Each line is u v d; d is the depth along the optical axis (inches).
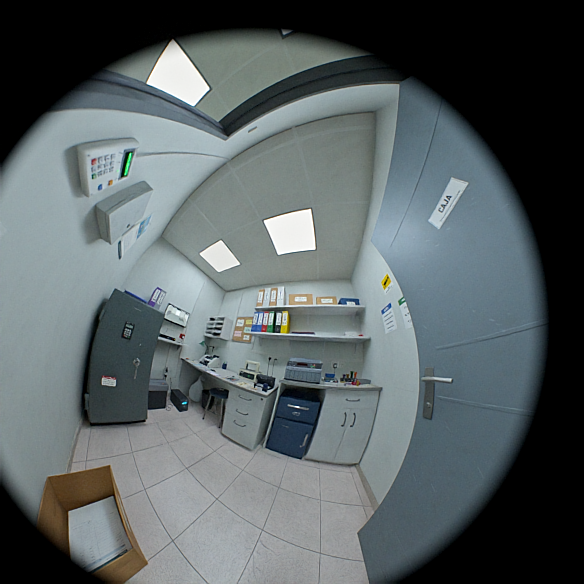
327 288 56.36
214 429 36.00
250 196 24.34
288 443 25.49
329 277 56.02
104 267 9.65
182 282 61.79
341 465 12.24
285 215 29.87
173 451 15.92
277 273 66.99
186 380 62.97
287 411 31.85
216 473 13.33
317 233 33.27
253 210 30.29
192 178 11.79
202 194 22.61
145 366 26.35
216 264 66.89
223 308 93.99
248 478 13.20
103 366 13.15
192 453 18.36
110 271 13.15
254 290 84.04
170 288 54.68
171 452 15.17
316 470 13.70
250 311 78.31
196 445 22.70
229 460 19.68
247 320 76.06
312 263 50.97
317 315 54.88
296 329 58.37
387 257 11.61
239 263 63.92
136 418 17.86
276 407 35.62
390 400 12.01
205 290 80.42
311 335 44.14
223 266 68.33
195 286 71.68
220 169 13.81
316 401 29.84
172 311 54.72
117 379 16.41
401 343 13.14
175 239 44.90
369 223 16.41
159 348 49.60
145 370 26.10
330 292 54.67
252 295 83.07
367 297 32.53
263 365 60.00
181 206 26.25
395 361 14.49
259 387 40.59
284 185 18.23
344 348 42.03
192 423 35.09
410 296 7.58
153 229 23.47
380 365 21.32
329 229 29.13
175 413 37.10
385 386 16.06
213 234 43.81
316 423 26.65
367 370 29.21
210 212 31.43
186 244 49.65
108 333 15.74
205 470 13.39
